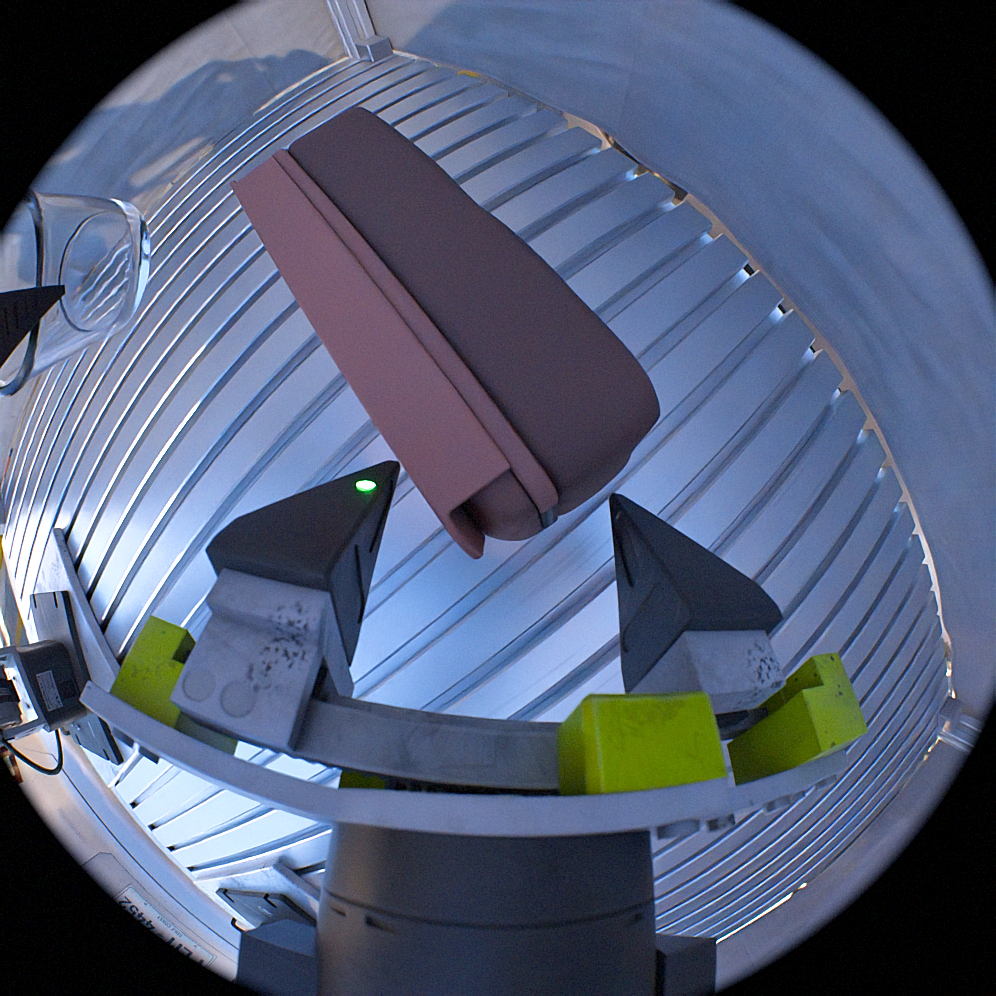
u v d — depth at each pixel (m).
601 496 0.206
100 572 0.228
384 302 0.095
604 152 0.200
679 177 0.188
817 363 0.186
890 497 0.178
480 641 0.197
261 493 0.208
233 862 0.206
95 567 0.222
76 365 0.235
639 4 0.074
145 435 0.226
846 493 0.182
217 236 0.221
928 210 0.053
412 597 0.200
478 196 0.205
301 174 0.103
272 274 0.215
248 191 0.102
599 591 0.194
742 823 0.179
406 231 0.098
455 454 0.092
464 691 0.205
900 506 0.180
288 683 0.052
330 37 0.188
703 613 0.066
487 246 0.097
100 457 0.226
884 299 0.120
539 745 0.055
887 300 0.118
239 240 0.224
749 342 0.202
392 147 0.102
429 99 0.213
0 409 0.205
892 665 0.171
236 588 0.060
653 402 0.095
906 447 0.160
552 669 0.193
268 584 0.062
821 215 0.119
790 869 0.166
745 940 0.140
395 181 0.099
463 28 0.159
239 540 0.064
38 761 0.339
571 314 0.095
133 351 0.224
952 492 0.129
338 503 0.085
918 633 0.169
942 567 0.159
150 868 0.387
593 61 0.141
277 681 0.052
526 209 0.203
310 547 0.067
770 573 0.188
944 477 0.132
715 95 0.108
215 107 0.189
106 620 0.226
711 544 0.189
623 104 0.163
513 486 0.095
